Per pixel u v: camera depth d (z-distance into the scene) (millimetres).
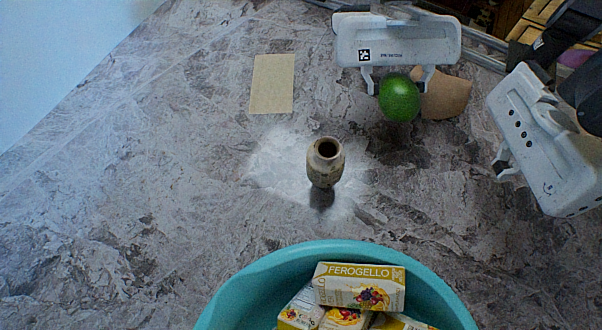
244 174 497
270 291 363
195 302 405
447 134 533
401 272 282
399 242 447
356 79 588
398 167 503
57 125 545
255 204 475
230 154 514
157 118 549
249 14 683
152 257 433
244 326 358
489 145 523
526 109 311
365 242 313
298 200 478
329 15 679
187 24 673
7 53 464
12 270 419
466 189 485
